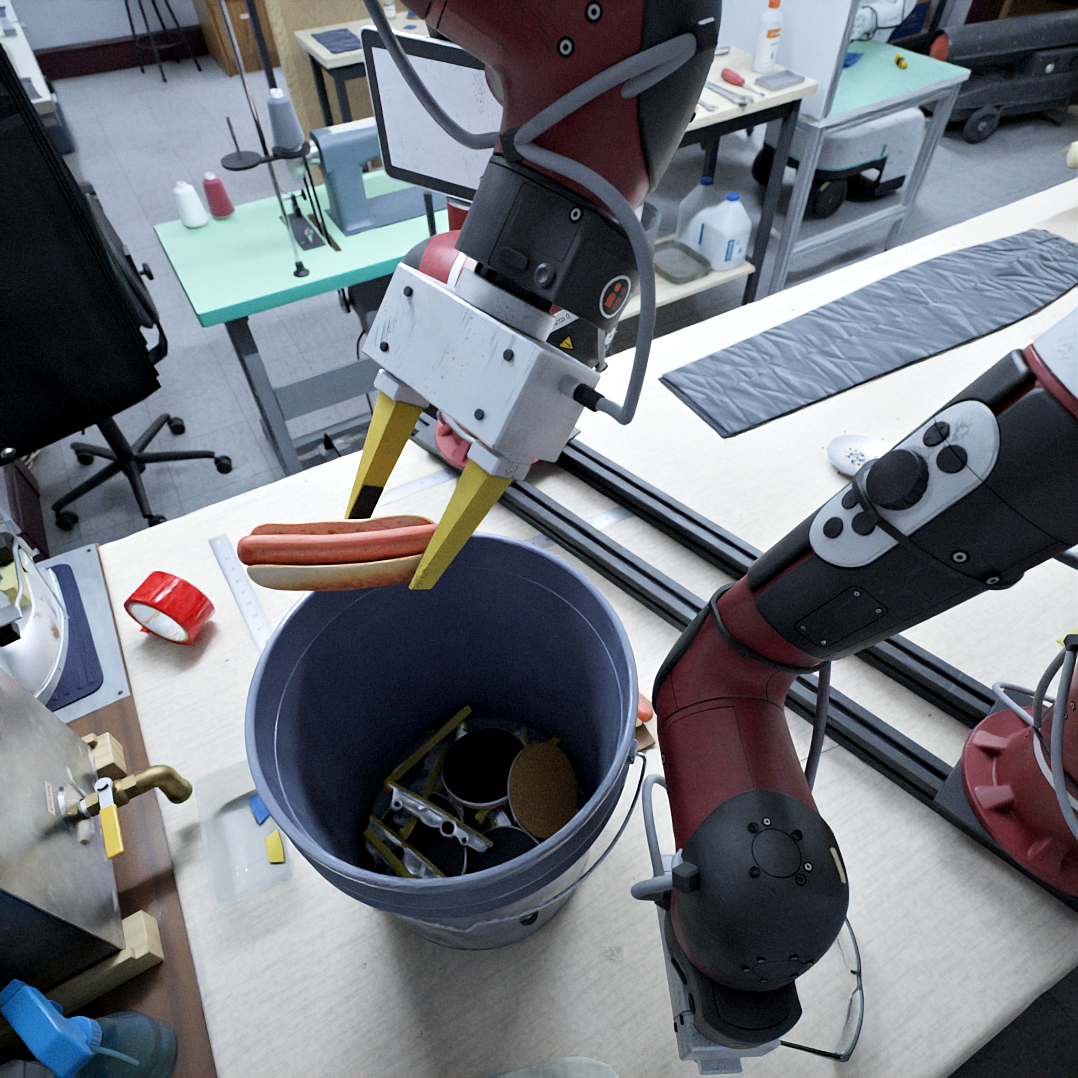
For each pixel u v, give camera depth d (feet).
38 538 7.419
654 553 3.620
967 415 1.153
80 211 4.108
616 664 2.038
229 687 3.193
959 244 5.460
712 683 1.524
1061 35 12.684
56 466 8.392
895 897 2.585
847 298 4.996
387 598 2.314
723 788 1.394
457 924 2.070
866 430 4.169
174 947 2.564
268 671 1.955
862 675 3.153
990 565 1.179
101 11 16.229
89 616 3.485
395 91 2.812
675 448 4.112
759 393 4.357
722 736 1.456
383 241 6.541
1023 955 2.470
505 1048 2.329
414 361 1.394
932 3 15.174
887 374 4.495
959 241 5.488
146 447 8.571
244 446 8.544
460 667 2.726
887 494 1.211
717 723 1.476
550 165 1.160
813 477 3.936
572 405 1.371
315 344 9.850
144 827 2.834
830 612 1.343
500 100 1.359
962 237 5.524
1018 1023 4.763
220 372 9.488
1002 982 2.419
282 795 1.844
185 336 10.034
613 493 3.819
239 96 15.809
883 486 1.221
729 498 3.850
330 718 2.352
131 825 2.841
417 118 2.836
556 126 1.185
